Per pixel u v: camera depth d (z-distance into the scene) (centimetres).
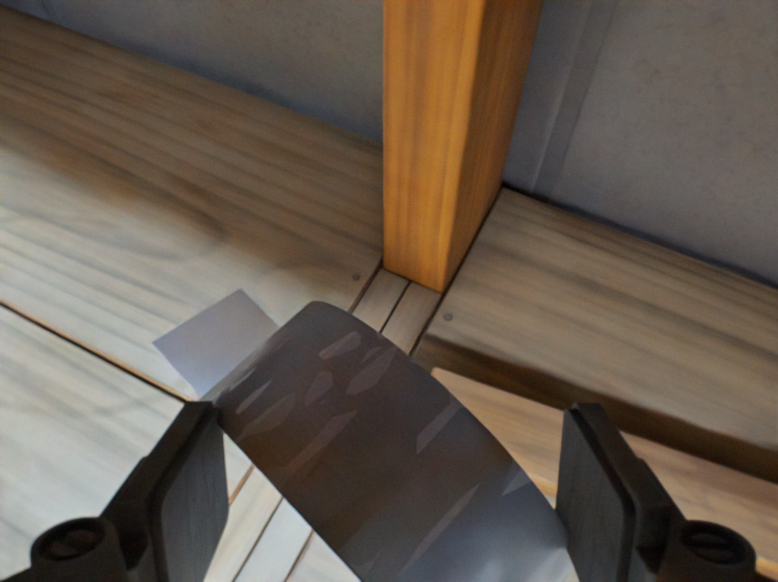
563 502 13.7
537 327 32.8
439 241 30.5
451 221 29.0
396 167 27.8
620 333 32.6
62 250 35.2
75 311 33.0
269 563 26.4
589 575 11.8
